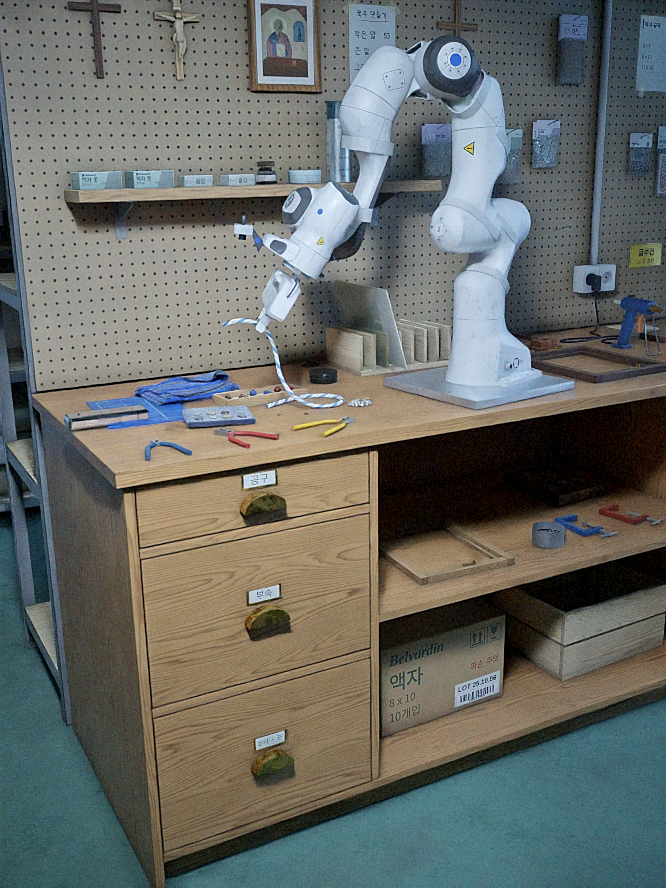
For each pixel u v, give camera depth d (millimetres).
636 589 2625
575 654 2418
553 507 2527
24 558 2784
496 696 2343
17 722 2444
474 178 1969
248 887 1870
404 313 2584
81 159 2099
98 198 2009
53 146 2066
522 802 2104
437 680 2231
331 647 1905
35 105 2029
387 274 2530
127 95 2112
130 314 2232
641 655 2537
